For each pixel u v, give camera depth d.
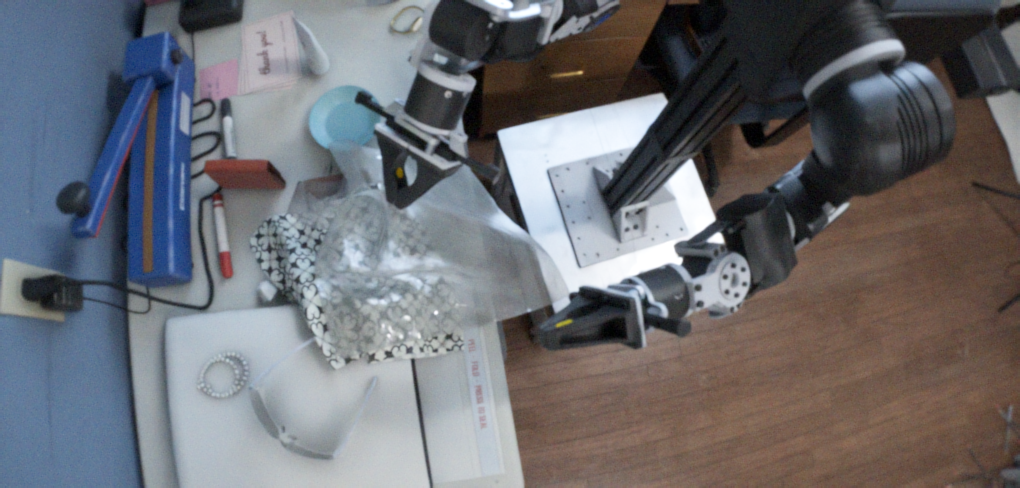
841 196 0.465
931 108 0.337
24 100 0.584
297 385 0.677
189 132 0.798
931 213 1.648
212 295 0.752
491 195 1.511
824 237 1.604
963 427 1.458
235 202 0.794
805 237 0.536
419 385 0.739
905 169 0.363
